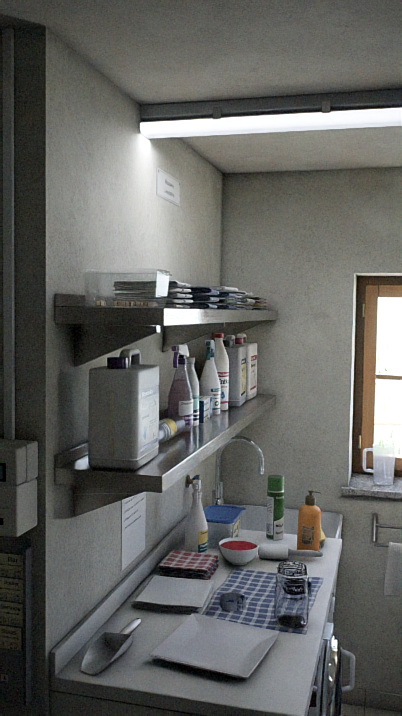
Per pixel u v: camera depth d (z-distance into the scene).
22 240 1.598
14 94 1.583
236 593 2.103
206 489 3.079
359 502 3.120
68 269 1.699
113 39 1.624
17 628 1.625
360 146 2.633
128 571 2.163
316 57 1.720
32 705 1.659
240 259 3.196
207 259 2.978
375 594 3.125
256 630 1.873
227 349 2.728
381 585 3.116
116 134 1.966
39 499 1.624
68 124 1.676
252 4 1.428
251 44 1.642
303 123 2.027
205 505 3.071
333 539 2.689
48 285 1.602
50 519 1.646
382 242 3.032
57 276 1.644
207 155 2.823
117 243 1.997
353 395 3.354
